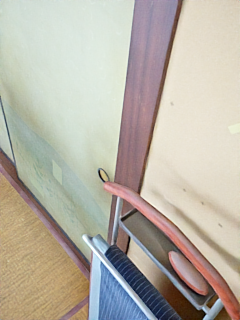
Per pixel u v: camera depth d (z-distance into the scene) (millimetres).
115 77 900
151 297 867
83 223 1626
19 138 1771
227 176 739
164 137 840
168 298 1250
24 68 1316
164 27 669
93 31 884
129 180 1047
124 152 993
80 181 1416
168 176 902
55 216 1932
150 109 812
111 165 1142
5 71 1479
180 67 699
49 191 1804
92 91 1019
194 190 846
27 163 1871
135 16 715
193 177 826
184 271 802
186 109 739
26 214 2025
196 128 742
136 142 921
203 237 910
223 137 697
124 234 1261
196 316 1147
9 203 2065
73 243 1898
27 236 1937
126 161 1008
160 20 670
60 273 1817
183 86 716
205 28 617
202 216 871
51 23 1021
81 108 1119
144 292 874
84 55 965
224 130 687
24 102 1482
